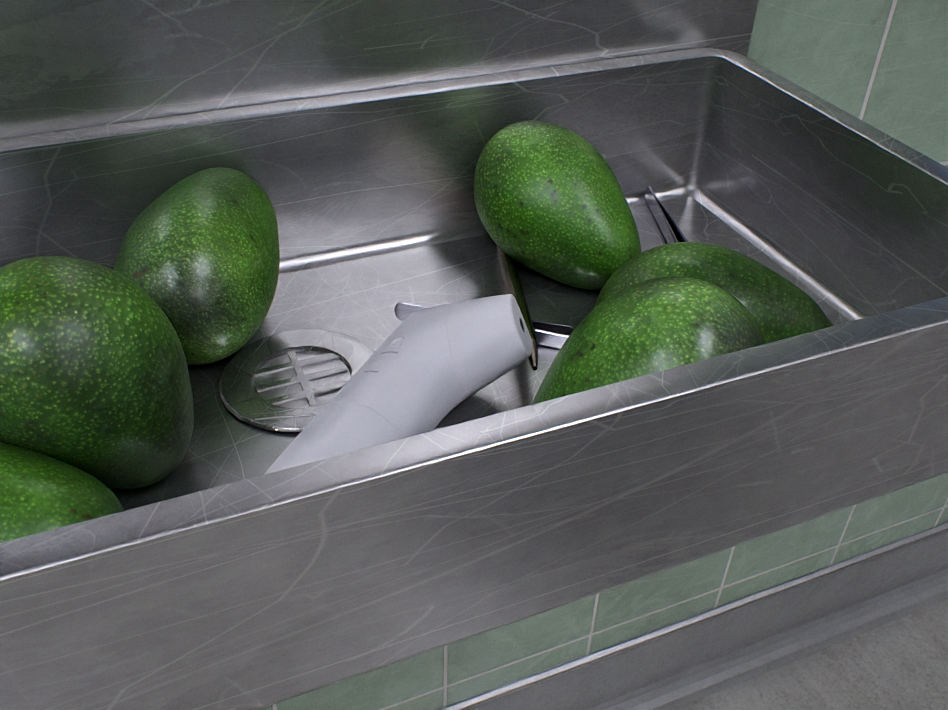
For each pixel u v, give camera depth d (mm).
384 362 355
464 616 295
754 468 312
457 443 252
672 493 301
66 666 237
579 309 454
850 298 456
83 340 287
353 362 412
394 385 345
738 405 287
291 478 240
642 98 506
